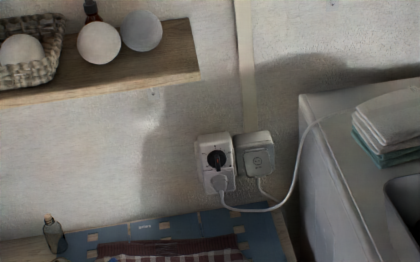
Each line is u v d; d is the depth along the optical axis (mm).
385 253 848
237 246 1289
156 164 1322
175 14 1120
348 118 1108
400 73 1256
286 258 1258
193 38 1153
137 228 1366
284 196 1423
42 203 1349
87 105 1213
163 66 985
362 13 1164
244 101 1235
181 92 1221
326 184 1061
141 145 1287
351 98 1158
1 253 1348
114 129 1255
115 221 1407
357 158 1016
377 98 1035
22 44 946
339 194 984
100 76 978
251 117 1260
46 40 1082
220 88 1226
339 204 986
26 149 1258
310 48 1196
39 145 1256
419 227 853
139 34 985
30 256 1332
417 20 1187
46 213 1368
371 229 886
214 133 1225
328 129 1087
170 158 1317
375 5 1157
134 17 987
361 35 1192
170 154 1310
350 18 1167
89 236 1364
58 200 1349
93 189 1343
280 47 1187
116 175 1327
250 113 1254
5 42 954
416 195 856
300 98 1184
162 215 1413
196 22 1134
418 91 1036
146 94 1214
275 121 1291
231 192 1396
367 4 1154
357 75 1247
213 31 1149
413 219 875
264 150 1275
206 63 1188
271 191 1409
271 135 1312
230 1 1117
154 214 1408
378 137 969
